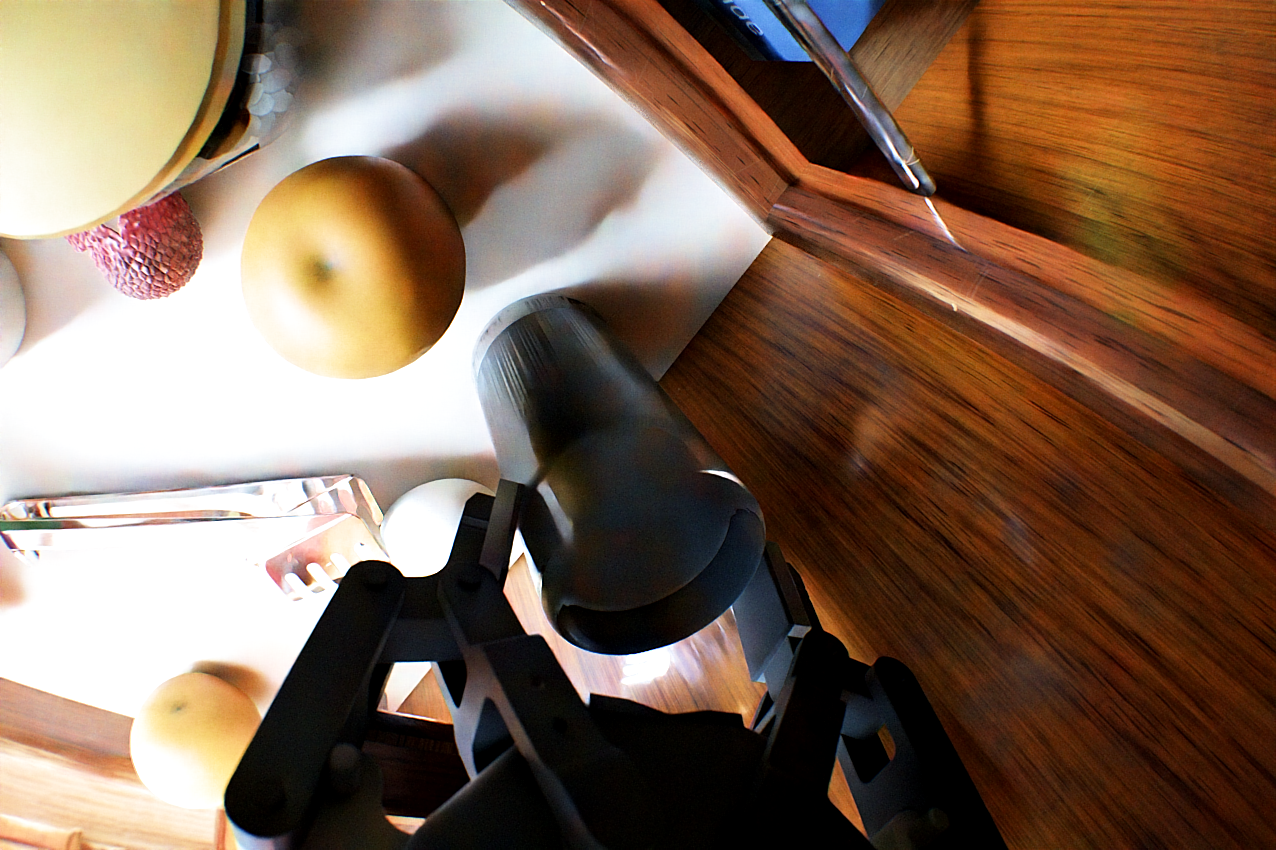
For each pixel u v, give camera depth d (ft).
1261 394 0.230
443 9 0.556
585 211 0.732
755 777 0.303
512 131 0.652
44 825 4.865
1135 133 0.459
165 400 0.659
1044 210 0.521
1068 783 0.326
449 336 0.757
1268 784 0.229
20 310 0.516
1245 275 0.346
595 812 0.241
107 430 0.646
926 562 0.490
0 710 0.708
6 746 0.682
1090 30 0.533
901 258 0.473
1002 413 0.488
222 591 0.828
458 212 0.680
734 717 0.352
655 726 0.327
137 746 0.716
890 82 0.720
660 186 0.746
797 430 0.669
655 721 0.331
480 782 0.269
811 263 0.762
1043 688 0.370
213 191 0.567
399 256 0.490
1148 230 0.426
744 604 0.534
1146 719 0.305
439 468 0.852
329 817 0.239
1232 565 0.299
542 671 0.317
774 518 0.643
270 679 0.953
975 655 0.422
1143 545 0.354
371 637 0.317
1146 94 0.458
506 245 0.721
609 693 0.711
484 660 0.318
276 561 0.733
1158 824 0.268
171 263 0.507
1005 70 0.619
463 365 0.784
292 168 0.588
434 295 0.533
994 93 0.621
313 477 0.783
